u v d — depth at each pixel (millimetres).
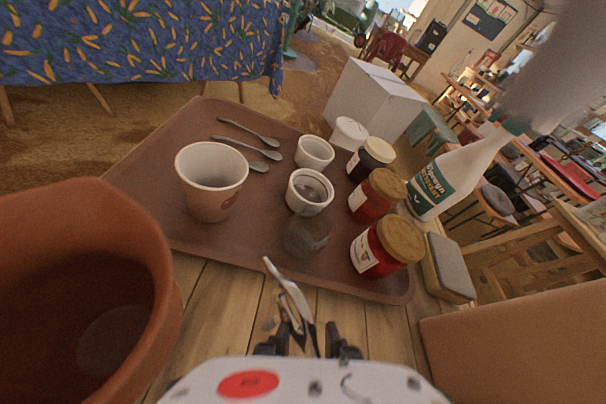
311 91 2606
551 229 1075
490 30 4764
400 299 277
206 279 226
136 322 182
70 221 112
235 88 1961
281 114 1985
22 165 899
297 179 341
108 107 1180
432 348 258
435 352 253
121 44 975
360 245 279
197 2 1056
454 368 230
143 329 181
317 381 66
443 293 317
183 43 1137
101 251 130
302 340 133
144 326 182
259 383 68
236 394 62
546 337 172
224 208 242
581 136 2826
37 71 847
